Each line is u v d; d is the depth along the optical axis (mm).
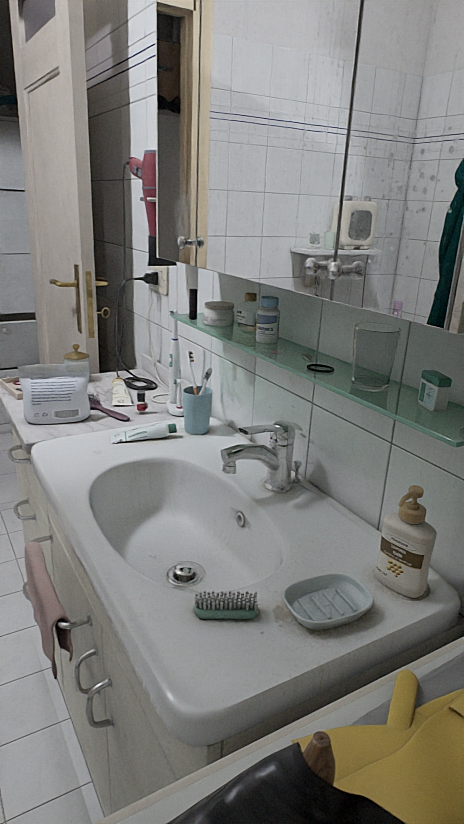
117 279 1905
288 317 1074
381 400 888
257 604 715
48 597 1076
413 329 810
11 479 2812
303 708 663
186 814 412
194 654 663
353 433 958
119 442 1226
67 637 1051
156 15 1049
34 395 1282
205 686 620
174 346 1375
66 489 1024
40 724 1517
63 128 1601
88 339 1734
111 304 2001
